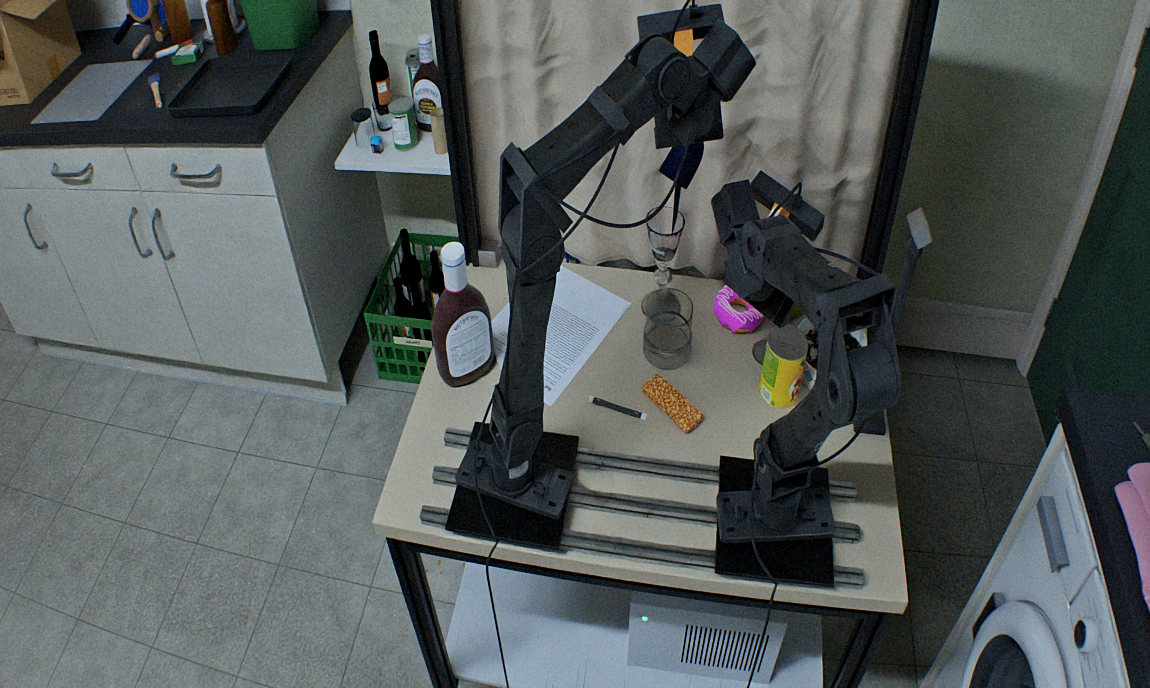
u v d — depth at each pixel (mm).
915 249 1066
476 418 1335
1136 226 1714
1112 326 1825
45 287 2284
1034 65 1855
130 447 2325
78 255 2155
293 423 2376
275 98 1822
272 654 1867
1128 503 949
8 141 1893
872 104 1268
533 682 1577
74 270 2201
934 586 1914
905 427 2269
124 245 2087
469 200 1500
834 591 1089
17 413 2435
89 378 2539
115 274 2172
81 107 1917
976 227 2192
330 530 2115
